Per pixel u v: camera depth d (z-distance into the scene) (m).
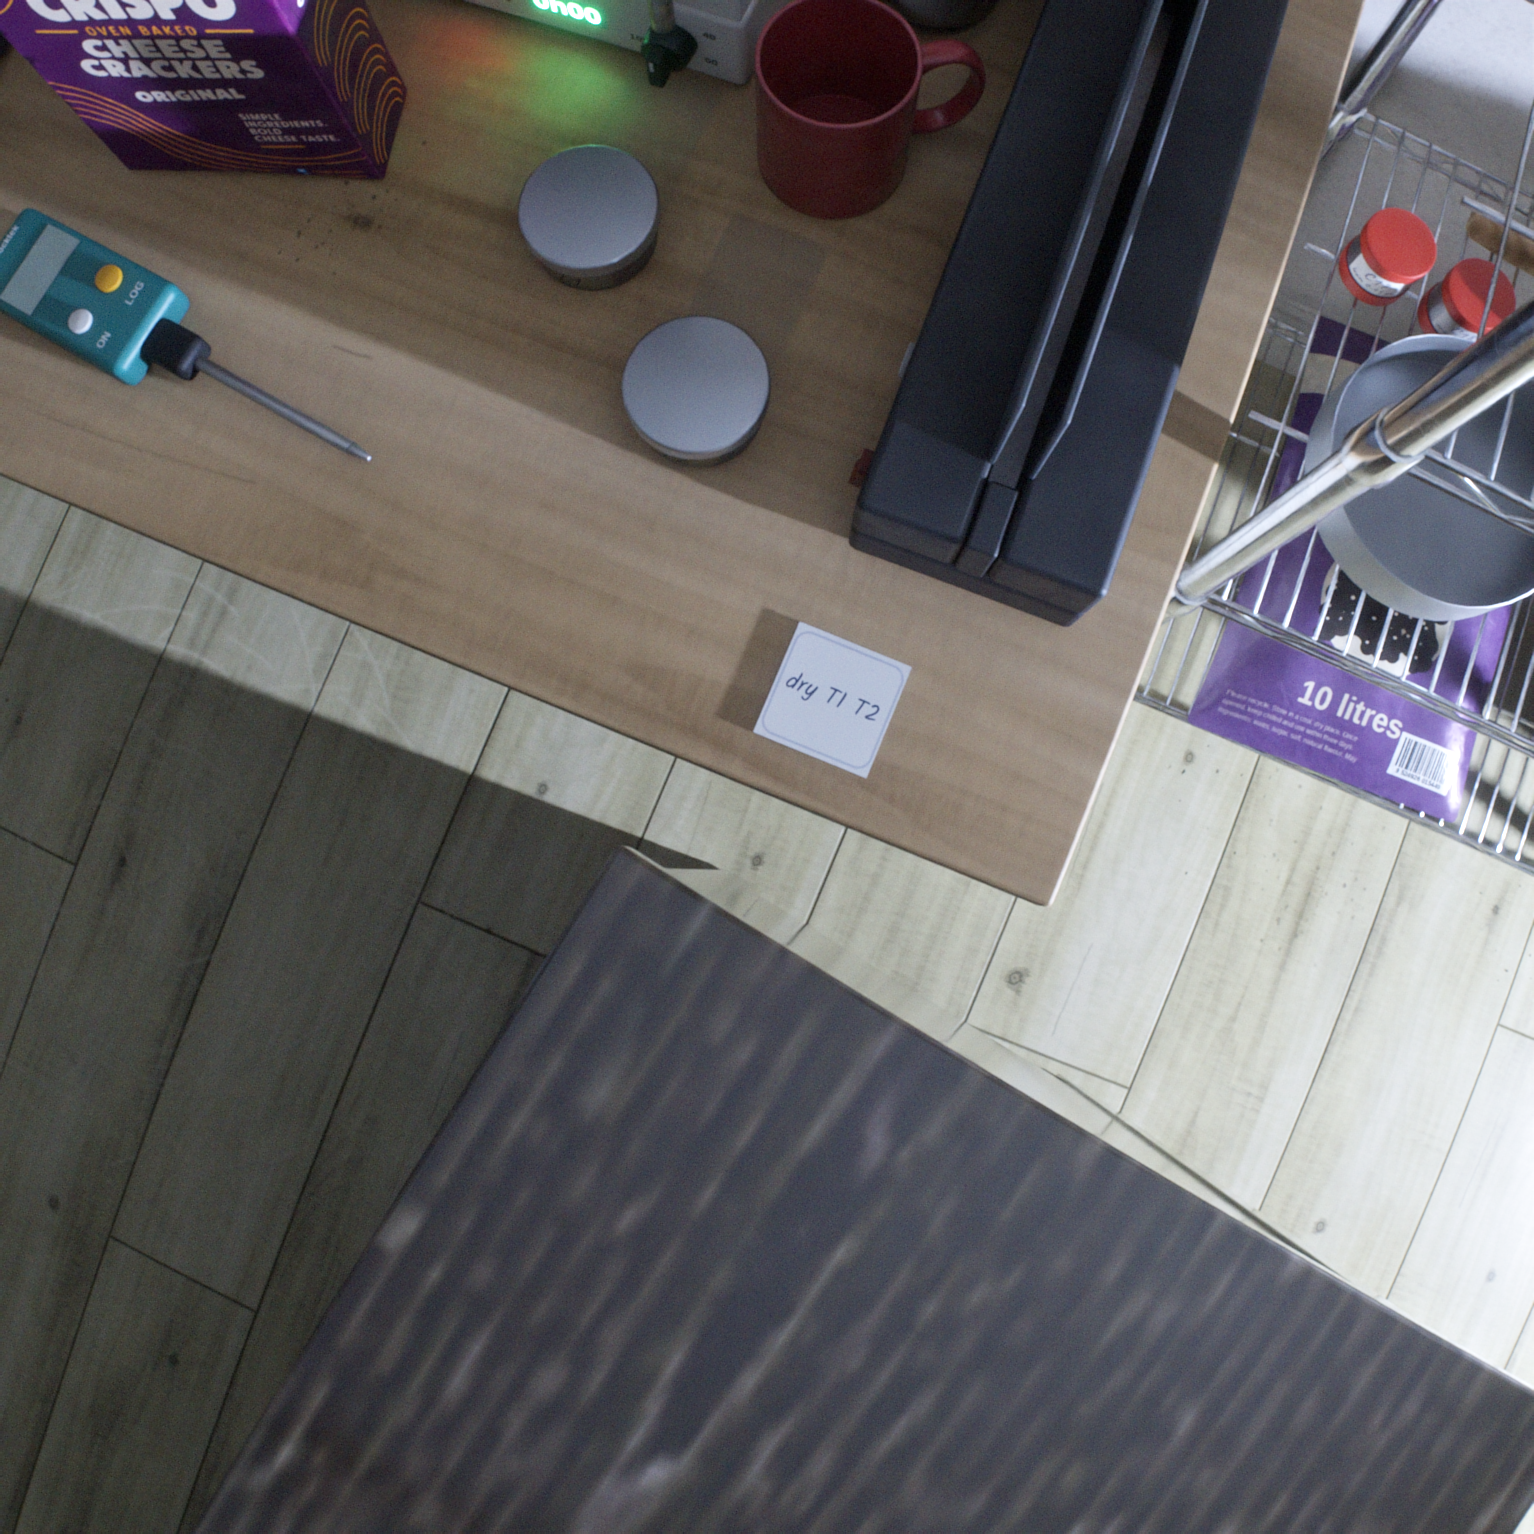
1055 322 0.653
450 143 0.707
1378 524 0.917
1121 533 0.599
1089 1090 1.396
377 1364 0.466
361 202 0.704
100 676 1.442
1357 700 1.220
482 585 0.685
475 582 0.685
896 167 0.669
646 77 0.710
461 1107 0.475
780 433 0.691
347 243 0.702
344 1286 0.469
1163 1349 0.465
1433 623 1.206
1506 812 1.417
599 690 0.680
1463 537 0.916
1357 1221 1.380
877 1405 0.464
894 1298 0.468
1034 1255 0.468
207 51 0.567
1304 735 1.242
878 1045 0.476
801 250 0.699
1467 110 0.933
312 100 0.613
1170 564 0.683
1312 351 1.268
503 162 0.706
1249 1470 0.460
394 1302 0.468
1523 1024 1.397
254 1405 1.371
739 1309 0.468
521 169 0.705
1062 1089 1.066
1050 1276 0.468
